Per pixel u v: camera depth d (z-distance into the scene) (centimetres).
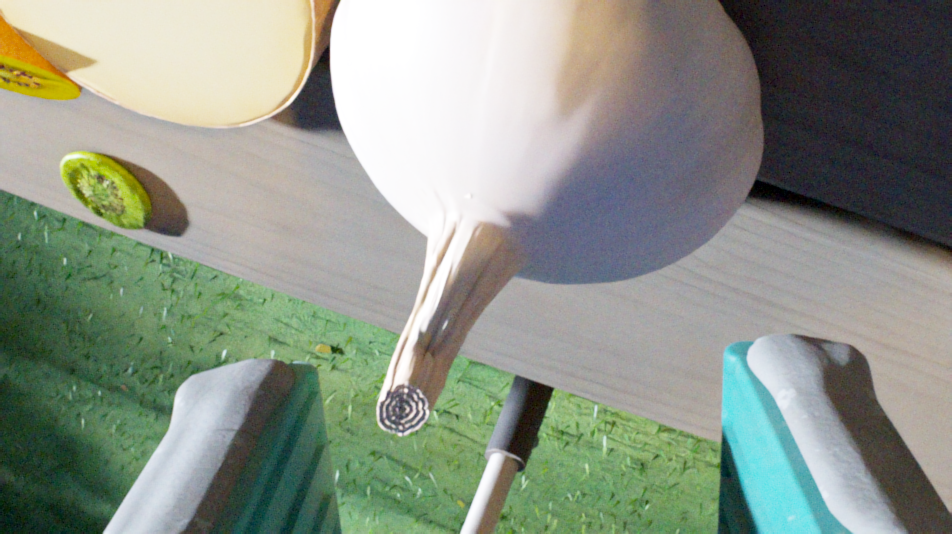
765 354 9.5
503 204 21.5
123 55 29.6
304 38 26.6
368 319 43.4
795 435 8.4
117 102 31.6
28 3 29.2
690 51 20.3
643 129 20.4
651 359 38.6
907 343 32.9
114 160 40.8
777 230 31.1
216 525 7.7
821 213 30.6
